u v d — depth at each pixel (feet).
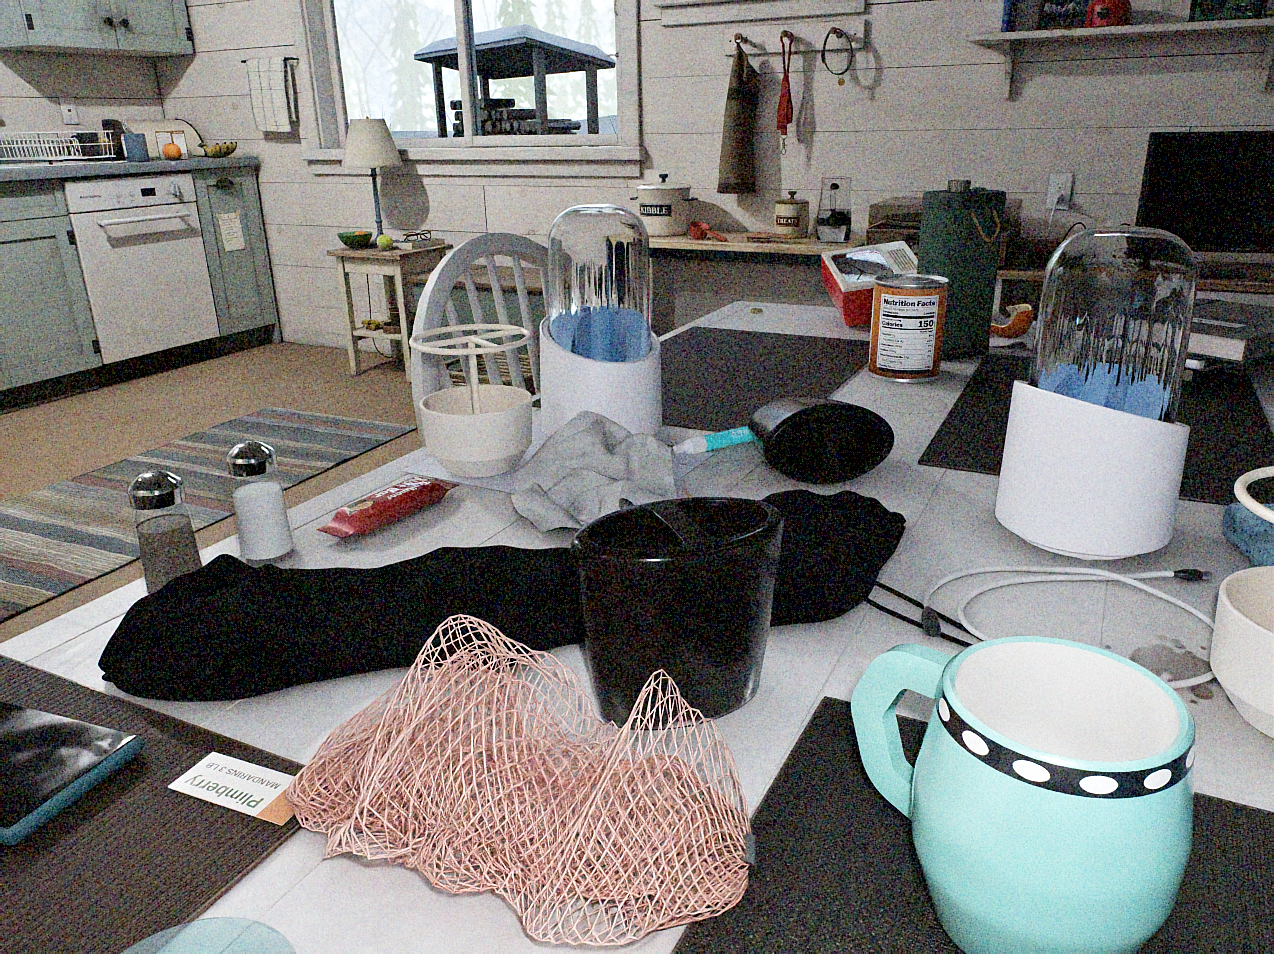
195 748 1.576
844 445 2.830
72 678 1.796
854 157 10.881
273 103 14.135
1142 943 1.051
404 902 1.263
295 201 14.929
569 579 2.001
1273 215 8.703
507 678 1.508
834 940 1.182
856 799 1.424
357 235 12.970
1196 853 1.308
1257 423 3.076
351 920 1.236
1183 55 9.235
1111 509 2.077
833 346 4.211
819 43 10.589
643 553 1.460
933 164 10.523
